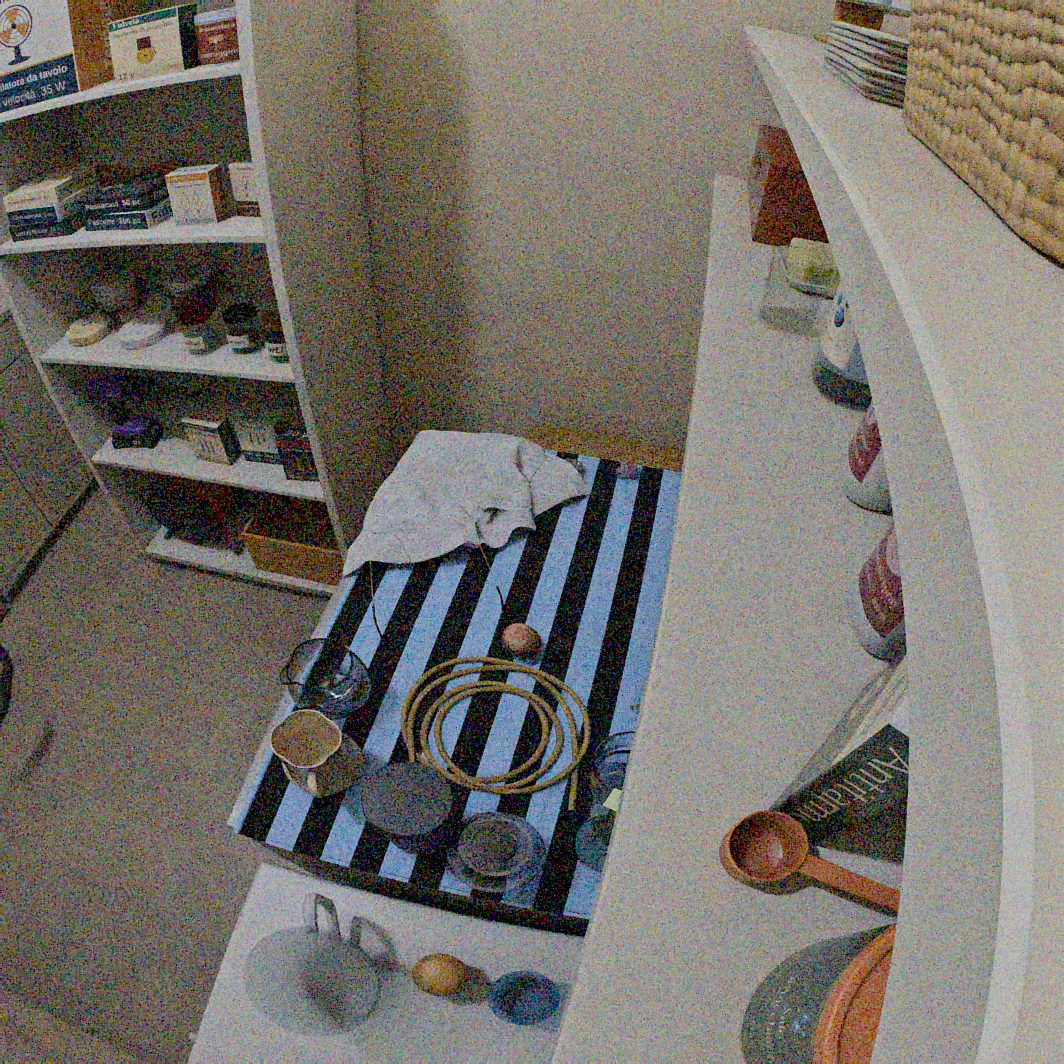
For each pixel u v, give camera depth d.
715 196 0.907
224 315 1.173
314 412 1.270
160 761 1.554
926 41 0.166
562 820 0.704
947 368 0.087
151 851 1.395
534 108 0.975
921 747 0.067
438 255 1.276
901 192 0.146
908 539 0.087
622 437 1.594
